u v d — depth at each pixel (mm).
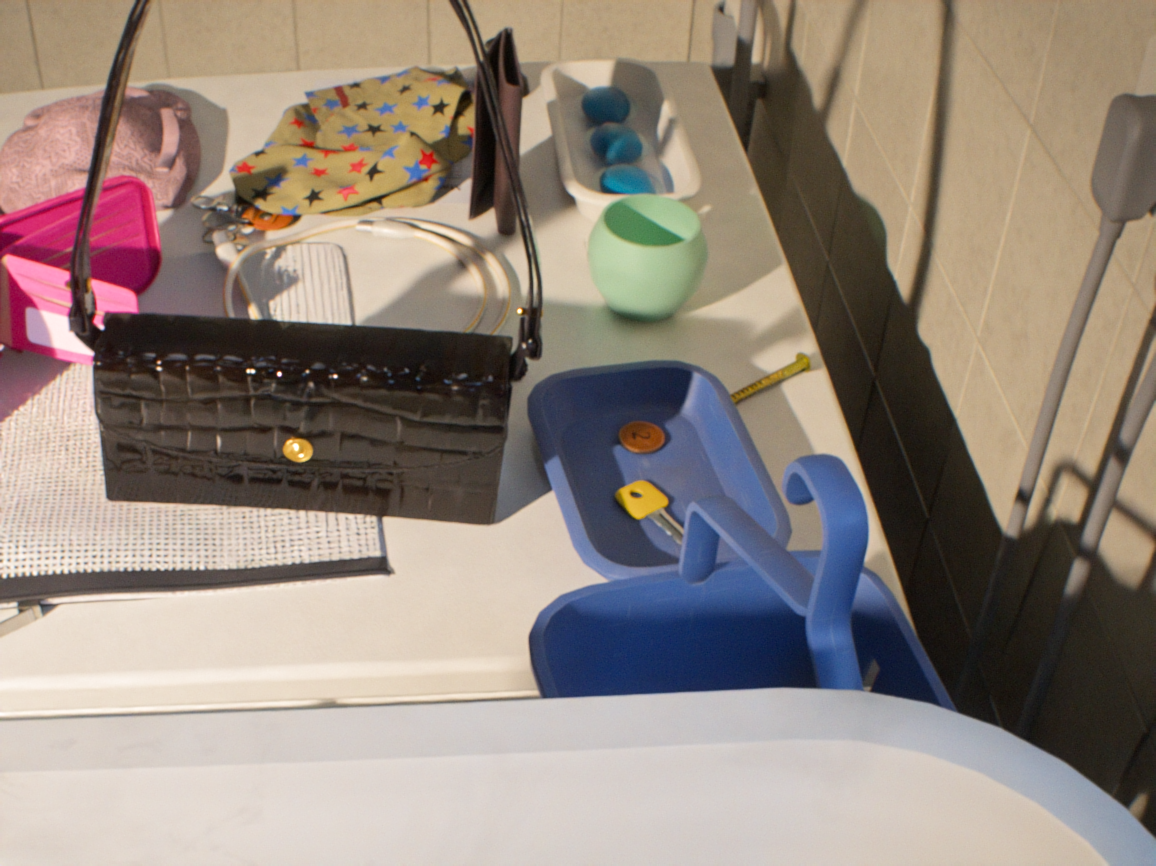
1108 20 654
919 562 1016
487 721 387
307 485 753
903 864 399
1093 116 686
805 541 766
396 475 747
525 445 814
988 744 380
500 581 749
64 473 804
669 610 608
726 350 869
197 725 386
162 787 381
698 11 1602
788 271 924
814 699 390
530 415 793
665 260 841
